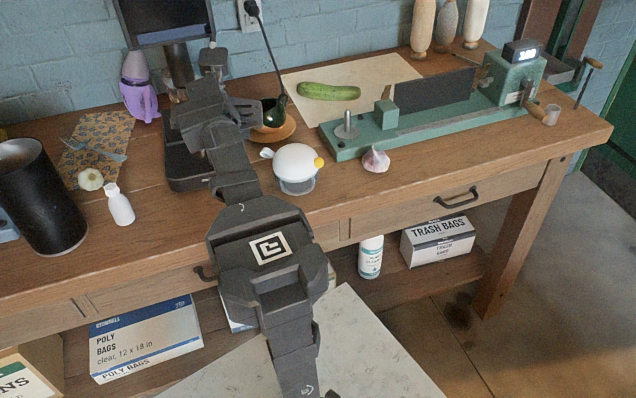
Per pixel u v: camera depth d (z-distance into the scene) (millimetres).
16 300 739
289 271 384
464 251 1603
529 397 1431
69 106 1143
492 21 1445
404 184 908
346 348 788
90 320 908
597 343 1561
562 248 1882
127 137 1050
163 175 950
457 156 970
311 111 1117
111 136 1055
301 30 1234
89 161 986
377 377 747
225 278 379
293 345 410
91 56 1084
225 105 571
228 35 1171
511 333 1600
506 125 1051
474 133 1031
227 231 430
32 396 1218
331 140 976
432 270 1581
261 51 1233
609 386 1448
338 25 1264
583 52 1692
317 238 987
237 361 775
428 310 1682
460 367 1513
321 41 1277
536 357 1530
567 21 1462
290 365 421
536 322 1629
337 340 800
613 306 1668
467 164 949
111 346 1315
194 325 1361
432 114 1041
